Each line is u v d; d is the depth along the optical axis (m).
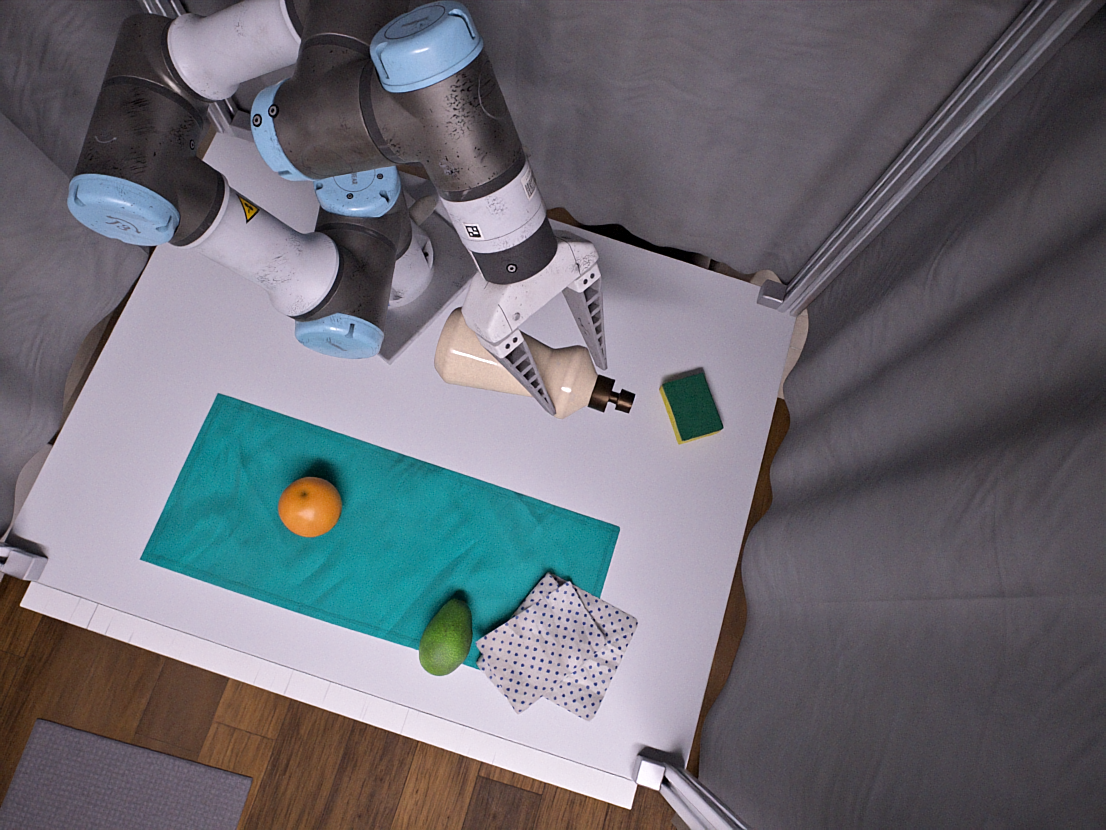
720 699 0.843
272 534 0.867
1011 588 0.414
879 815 0.454
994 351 0.503
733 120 0.739
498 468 0.908
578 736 0.836
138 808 1.548
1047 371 0.451
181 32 0.537
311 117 0.436
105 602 0.835
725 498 0.920
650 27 0.659
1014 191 0.526
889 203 0.728
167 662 1.630
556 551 0.887
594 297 0.571
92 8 0.740
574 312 0.592
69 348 0.891
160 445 0.885
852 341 0.768
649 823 1.619
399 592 0.861
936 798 0.413
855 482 0.674
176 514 0.865
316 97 0.433
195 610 0.840
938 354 0.579
